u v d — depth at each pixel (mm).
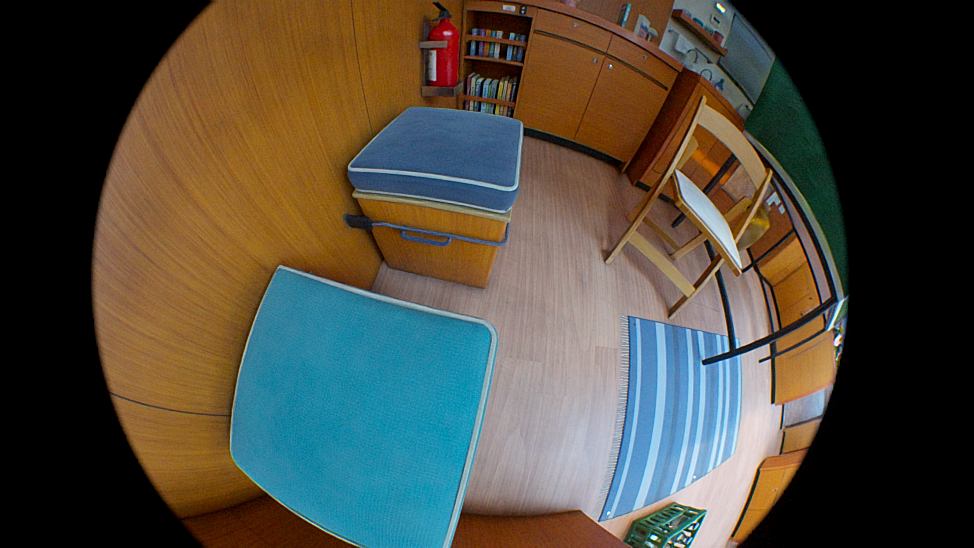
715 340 655
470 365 211
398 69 406
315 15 98
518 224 852
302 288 230
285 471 122
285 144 217
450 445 172
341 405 174
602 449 483
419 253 585
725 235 364
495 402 559
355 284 576
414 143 377
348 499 125
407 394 189
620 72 610
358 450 155
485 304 692
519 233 831
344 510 116
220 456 95
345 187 421
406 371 200
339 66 230
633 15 350
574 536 241
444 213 424
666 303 741
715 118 287
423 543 109
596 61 614
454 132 403
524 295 715
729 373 559
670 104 607
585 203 961
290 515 141
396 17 256
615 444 487
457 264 596
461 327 231
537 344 643
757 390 457
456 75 555
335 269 464
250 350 184
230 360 177
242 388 157
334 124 306
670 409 521
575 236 852
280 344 191
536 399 566
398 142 378
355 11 154
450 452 169
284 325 202
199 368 114
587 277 766
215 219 138
